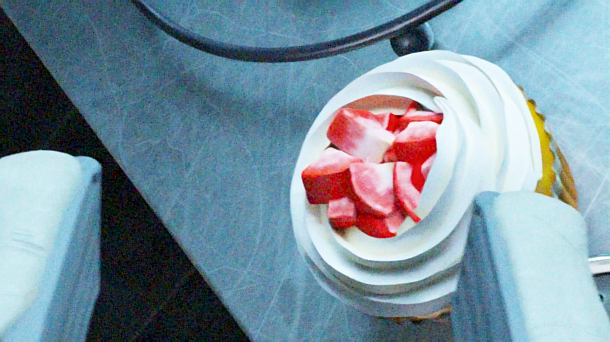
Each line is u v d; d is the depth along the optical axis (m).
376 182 0.297
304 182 0.303
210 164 0.394
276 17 0.399
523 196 0.156
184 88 0.412
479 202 0.156
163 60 0.421
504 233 0.150
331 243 0.304
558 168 0.301
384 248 0.294
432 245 0.284
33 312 0.131
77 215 0.146
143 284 1.580
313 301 0.356
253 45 0.401
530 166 0.294
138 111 0.420
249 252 0.374
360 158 0.304
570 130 0.329
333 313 0.351
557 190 0.300
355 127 0.304
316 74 0.382
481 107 0.295
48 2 0.465
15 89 1.842
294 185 0.315
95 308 1.612
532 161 0.295
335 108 0.318
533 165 0.294
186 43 0.396
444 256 0.287
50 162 0.152
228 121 0.396
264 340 0.361
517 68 0.344
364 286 0.299
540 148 0.299
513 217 0.151
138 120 0.419
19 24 0.470
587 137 0.325
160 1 0.431
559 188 0.300
